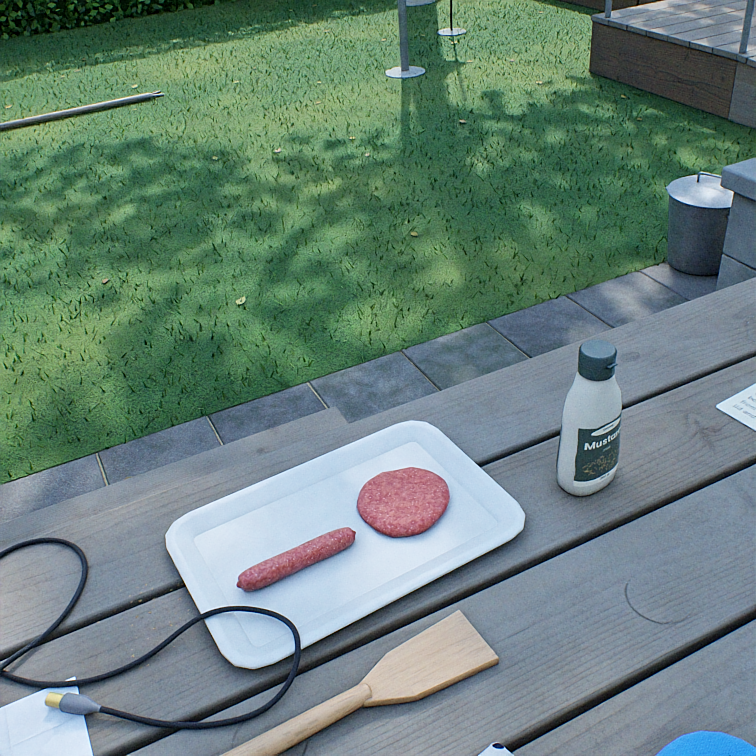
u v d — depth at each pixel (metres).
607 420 0.840
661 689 0.698
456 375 2.376
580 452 0.852
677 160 3.550
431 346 2.507
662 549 0.824
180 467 1.436
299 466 0.939
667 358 1.089
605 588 0.789
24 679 0.741
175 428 2.258
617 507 0.875
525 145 3.800
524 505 0.886
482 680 0.717
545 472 0.926
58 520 1.348
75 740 0.694
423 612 0.787
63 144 4.270
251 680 0.731
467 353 2.464
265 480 0.923
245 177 3.723
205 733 0.693
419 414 1.026
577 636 0.747
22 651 0.763
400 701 0.699
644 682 0.705
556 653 0.734
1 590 0.836
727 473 0.916
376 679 0.711
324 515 0.887
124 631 0.784
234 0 7.027
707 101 4.012
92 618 0.804
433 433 0.971
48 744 0.692
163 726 0.697
